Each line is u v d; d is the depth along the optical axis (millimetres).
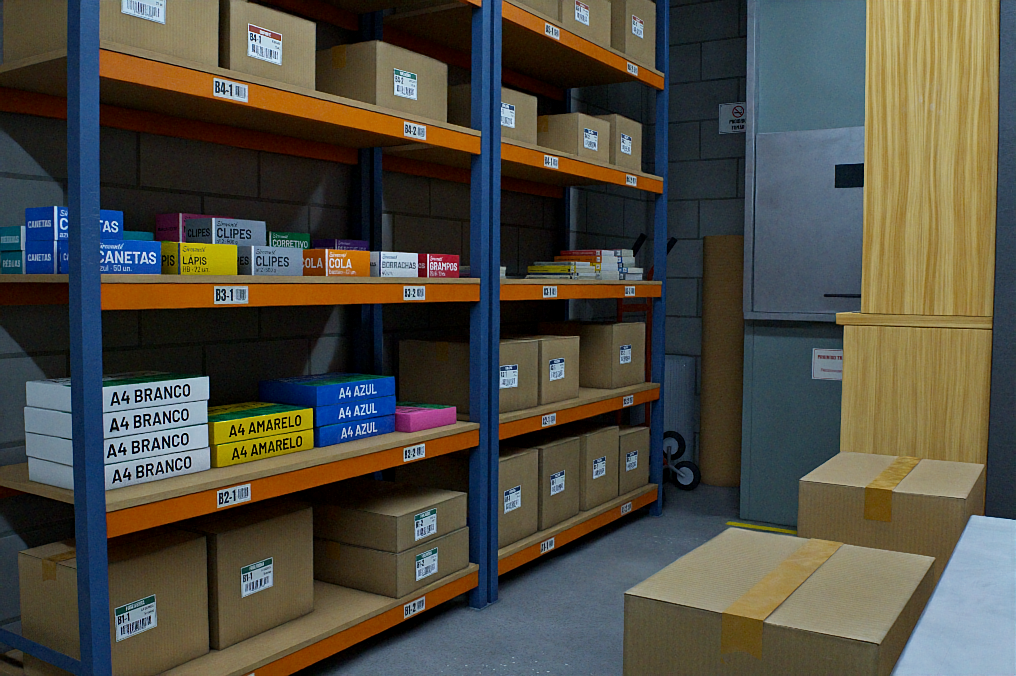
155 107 2193
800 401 3660
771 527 3674
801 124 3606
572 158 3106
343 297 2191
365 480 2841
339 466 2200
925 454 2186
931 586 1244
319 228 2831
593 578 3033
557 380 3176
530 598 2835
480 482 2707
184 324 2420
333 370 2908
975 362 2118
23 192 2030
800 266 3597
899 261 2199
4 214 1995
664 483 4407
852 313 2266
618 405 3484
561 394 3202
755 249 3690
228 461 2029
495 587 2797
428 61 2585
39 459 1823
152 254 1790
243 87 1906
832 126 3543
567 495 3238
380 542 2434
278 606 2201
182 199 2398
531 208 3882
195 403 1951
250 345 2616
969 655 412
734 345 4382
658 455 3827
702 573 1197
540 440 3234
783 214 3623
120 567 1826
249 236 2155
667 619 1088
